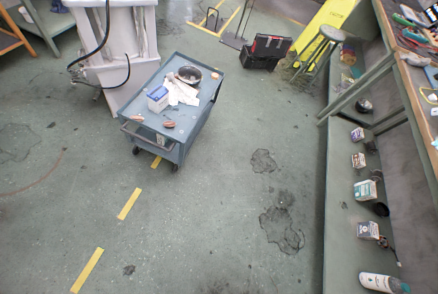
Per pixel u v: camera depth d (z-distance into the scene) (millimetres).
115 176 1282
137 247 1109
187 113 1119
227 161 1538
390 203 1473
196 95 1208
